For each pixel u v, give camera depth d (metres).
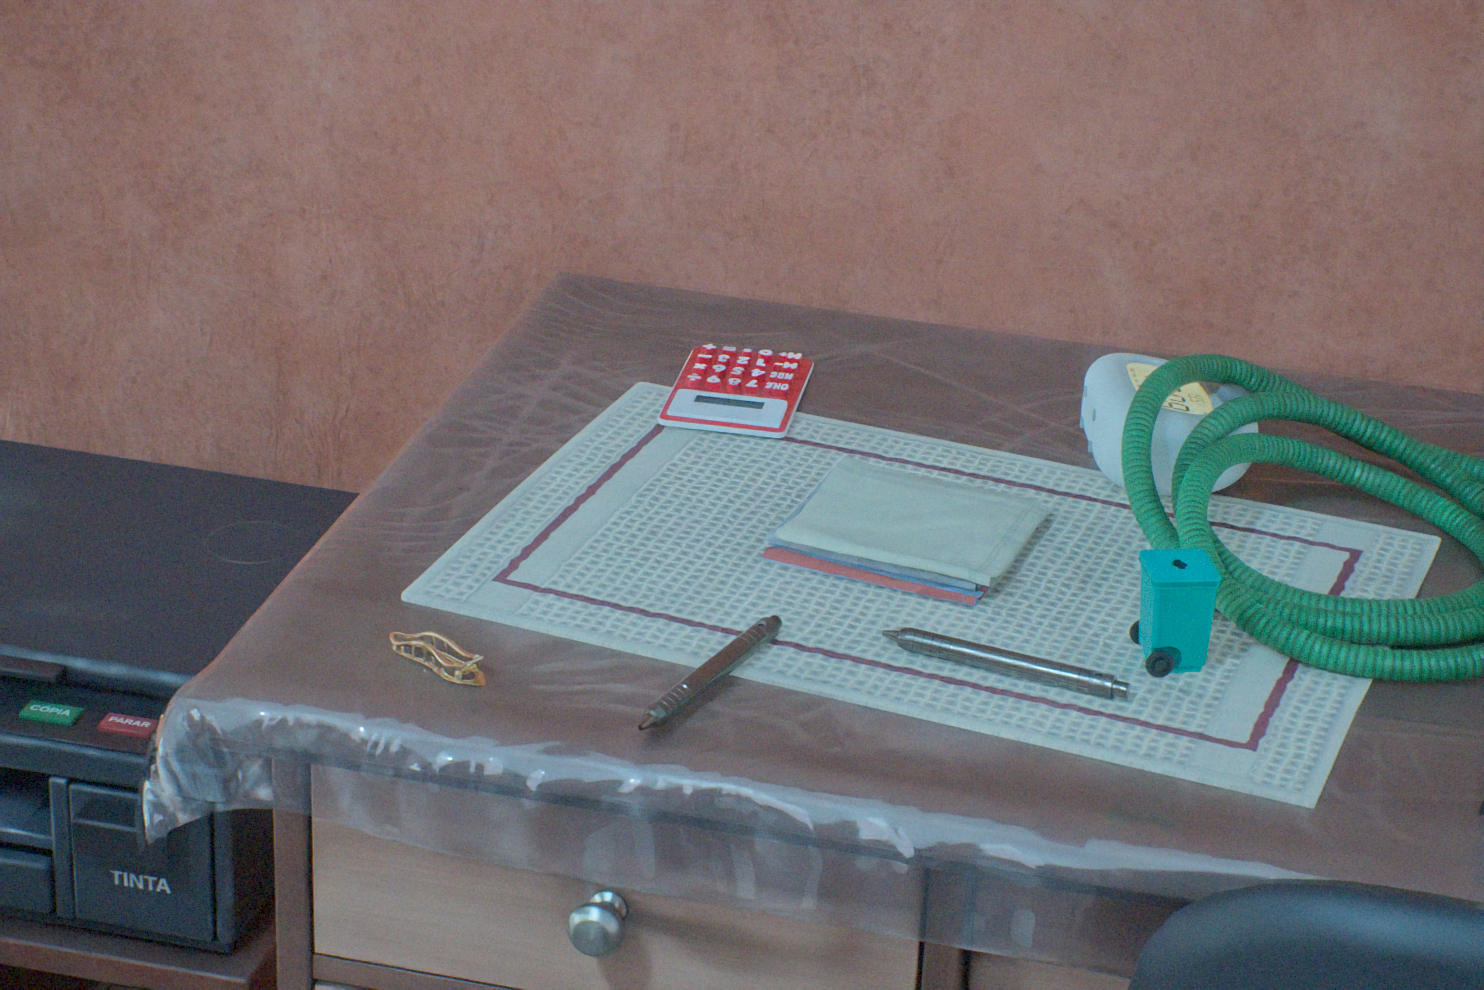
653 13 2.050
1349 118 1.967
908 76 2.025
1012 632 1.682
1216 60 1.972
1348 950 1.347
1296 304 2.025
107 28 2.152
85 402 2.282
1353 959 1.345
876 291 2.093
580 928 1.614
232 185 2.179
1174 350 2.059
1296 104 1.971
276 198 2.174
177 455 2.282
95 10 2.148
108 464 2.205
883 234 2.075
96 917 1.951
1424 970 1.333
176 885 1.926
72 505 2.145
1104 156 2.015
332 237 2.176
